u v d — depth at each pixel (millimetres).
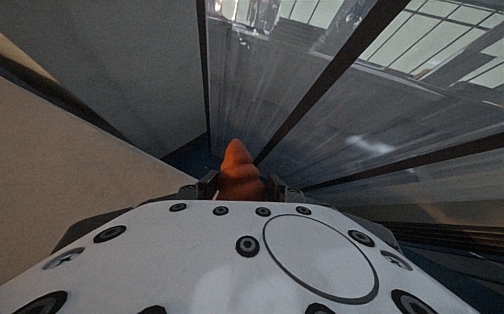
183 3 419
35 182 143
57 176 151
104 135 205
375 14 194
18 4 227
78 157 172
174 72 546
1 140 166
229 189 111
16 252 106
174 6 406
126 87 439
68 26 280
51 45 278
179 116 743
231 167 127
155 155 790
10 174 143
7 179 139
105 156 181
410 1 174
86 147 185
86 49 319
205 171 972
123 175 168
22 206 127
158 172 181
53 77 308
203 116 951
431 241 434
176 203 54
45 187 141
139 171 176
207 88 472
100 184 155
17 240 111
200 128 1027
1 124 182
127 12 335
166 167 188
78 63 323
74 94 352
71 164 164
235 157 134
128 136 562
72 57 310
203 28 313
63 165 161
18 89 235
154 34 409
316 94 318
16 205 126
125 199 149
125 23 344
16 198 130
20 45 251
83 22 292
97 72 360
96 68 354
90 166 167
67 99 442
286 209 53
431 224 393
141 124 576
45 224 121
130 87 449
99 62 351
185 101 706
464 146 272
